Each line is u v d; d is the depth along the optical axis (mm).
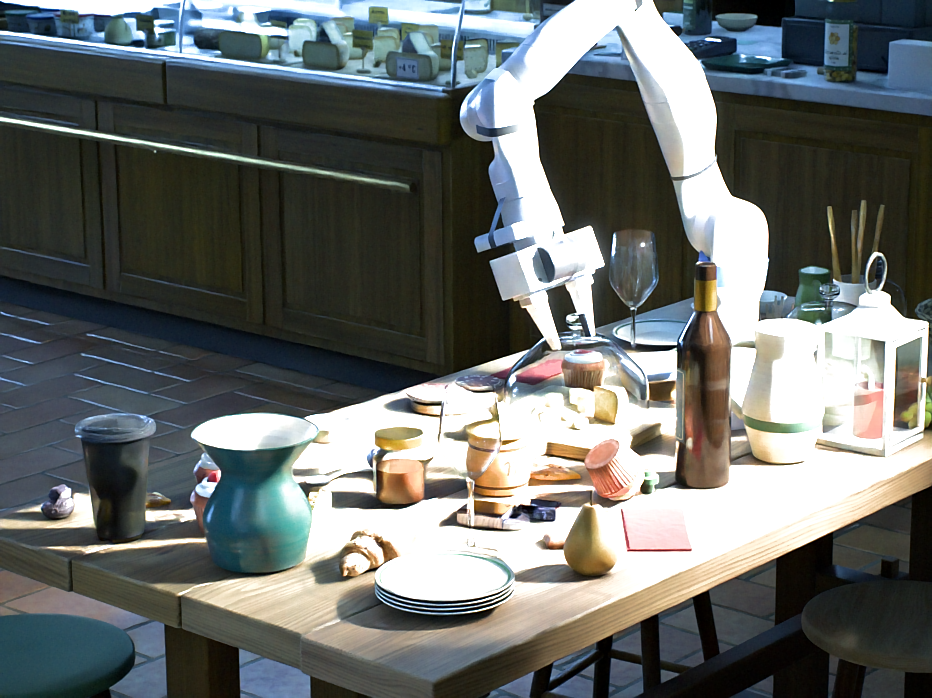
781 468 3374
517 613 2856
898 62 5488
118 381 6647
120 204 7000
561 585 2944
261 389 6557
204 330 6944
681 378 3266
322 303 6529
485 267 6300
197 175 6755
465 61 6381
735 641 4794
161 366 6791
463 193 6188
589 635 2870
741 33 6419
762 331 3355
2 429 6226
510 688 4581
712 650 4155
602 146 6055
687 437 3277
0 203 7358
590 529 2954
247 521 2962
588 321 3251
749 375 3541
